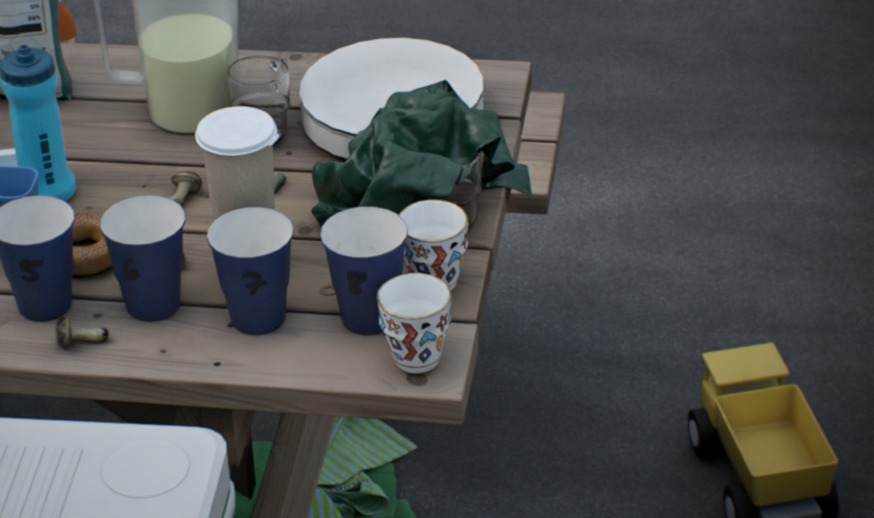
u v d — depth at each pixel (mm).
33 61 2815
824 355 3755
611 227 4072
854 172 4161
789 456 3449
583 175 4205
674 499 3503
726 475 3539
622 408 3680
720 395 3496
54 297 2701
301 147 2983
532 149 3507
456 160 2798
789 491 3360
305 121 2964
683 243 4021
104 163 2981
